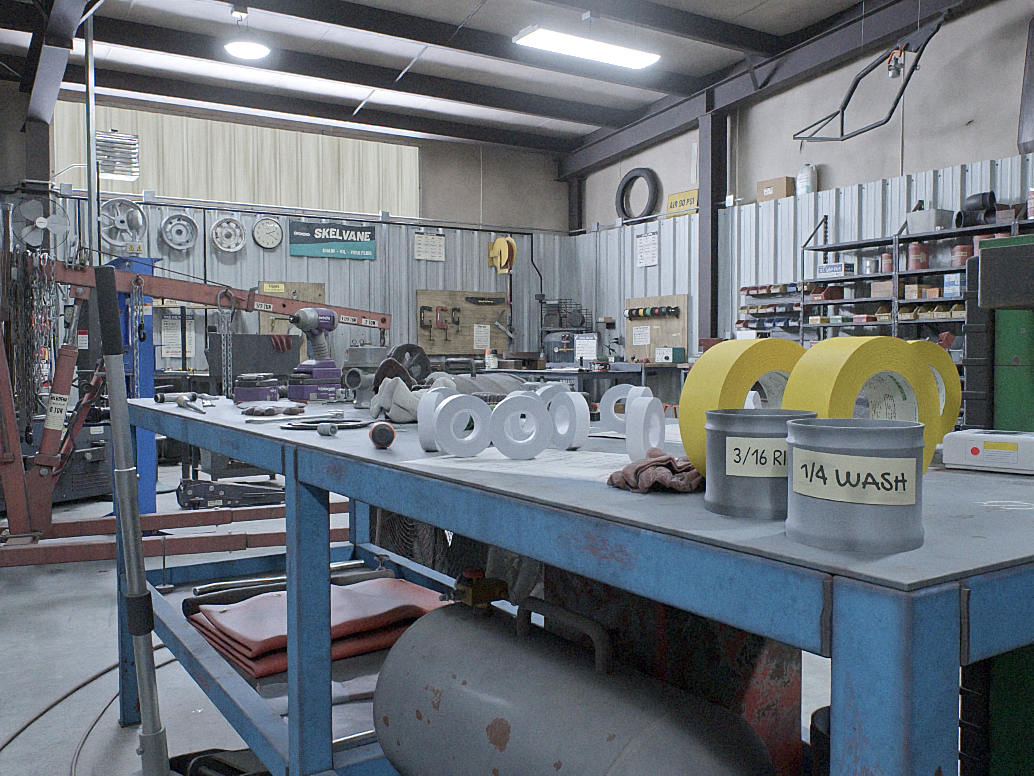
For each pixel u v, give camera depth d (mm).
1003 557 535
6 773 2211
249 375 2201
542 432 1028
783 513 660
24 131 8094
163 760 1719
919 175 7304
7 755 2310
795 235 8338
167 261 8662
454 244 10358
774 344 762
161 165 8734
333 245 9520
